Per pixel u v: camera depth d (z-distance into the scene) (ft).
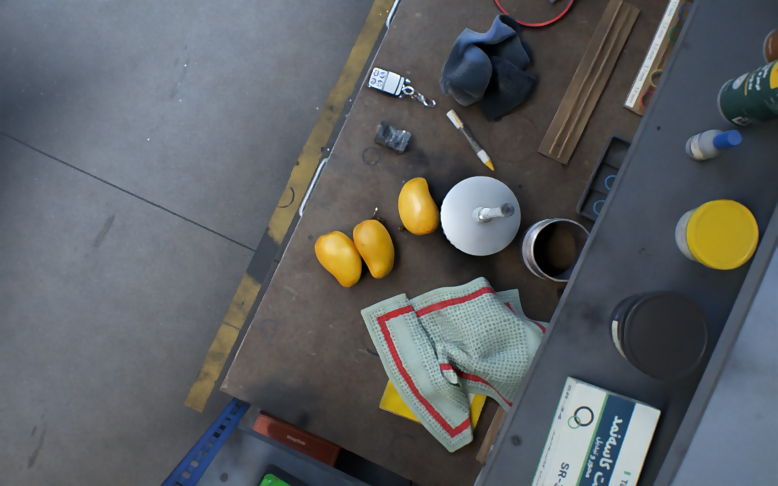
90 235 7.340
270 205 7.346
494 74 4.363
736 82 2.893
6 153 7.361
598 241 3.007
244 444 4.191
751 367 1.883
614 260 3.005
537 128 4.468
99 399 7.298
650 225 3.008
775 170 3.014
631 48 4.480
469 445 4.418
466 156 4.463
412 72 4.477
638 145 3.017
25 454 7.284
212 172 7.355
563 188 4.458
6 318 7.319
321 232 4.452
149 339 7.313
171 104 7.373
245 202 7.347
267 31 7.392
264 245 7.334
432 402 4.348
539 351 3.043
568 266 4.446
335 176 4.461
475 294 4.227
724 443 1.878
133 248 7.336
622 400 2.860
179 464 3.317
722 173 3.014
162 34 7.391
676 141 3.017
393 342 4.384
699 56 3.026
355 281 4.325
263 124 7.368
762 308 1.887
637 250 3.006
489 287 4.244
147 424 7.291
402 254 4.448
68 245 7.337
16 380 7.303
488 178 4.188
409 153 4.464
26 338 7.313
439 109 4.471
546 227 4.452
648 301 2.758
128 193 7.350
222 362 7.304
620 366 2.994
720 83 3.023
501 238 4.175
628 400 2.860
